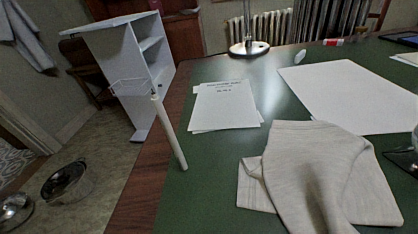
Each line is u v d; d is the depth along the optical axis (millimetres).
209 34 1883
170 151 302
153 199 233
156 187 248
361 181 199
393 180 206
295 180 202
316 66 476
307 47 613
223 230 190
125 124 1742
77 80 1810
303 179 197
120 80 1197
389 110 298
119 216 222
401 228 169
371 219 171
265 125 317
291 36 945
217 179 242
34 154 1570
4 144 1782
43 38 1562
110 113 1973
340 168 180
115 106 2094
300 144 262
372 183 194
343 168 181
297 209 187
